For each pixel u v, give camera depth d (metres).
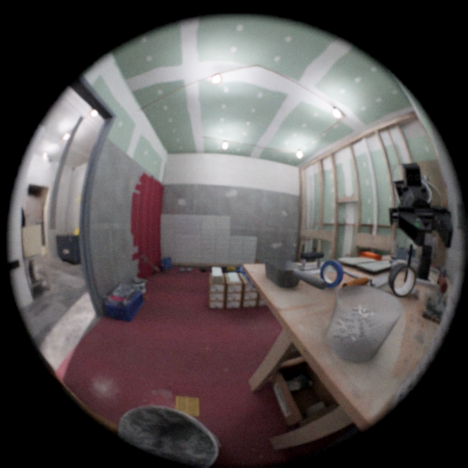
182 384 0.481
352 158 1.416
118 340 0.647
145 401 0.265
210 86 0.860
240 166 2.792
